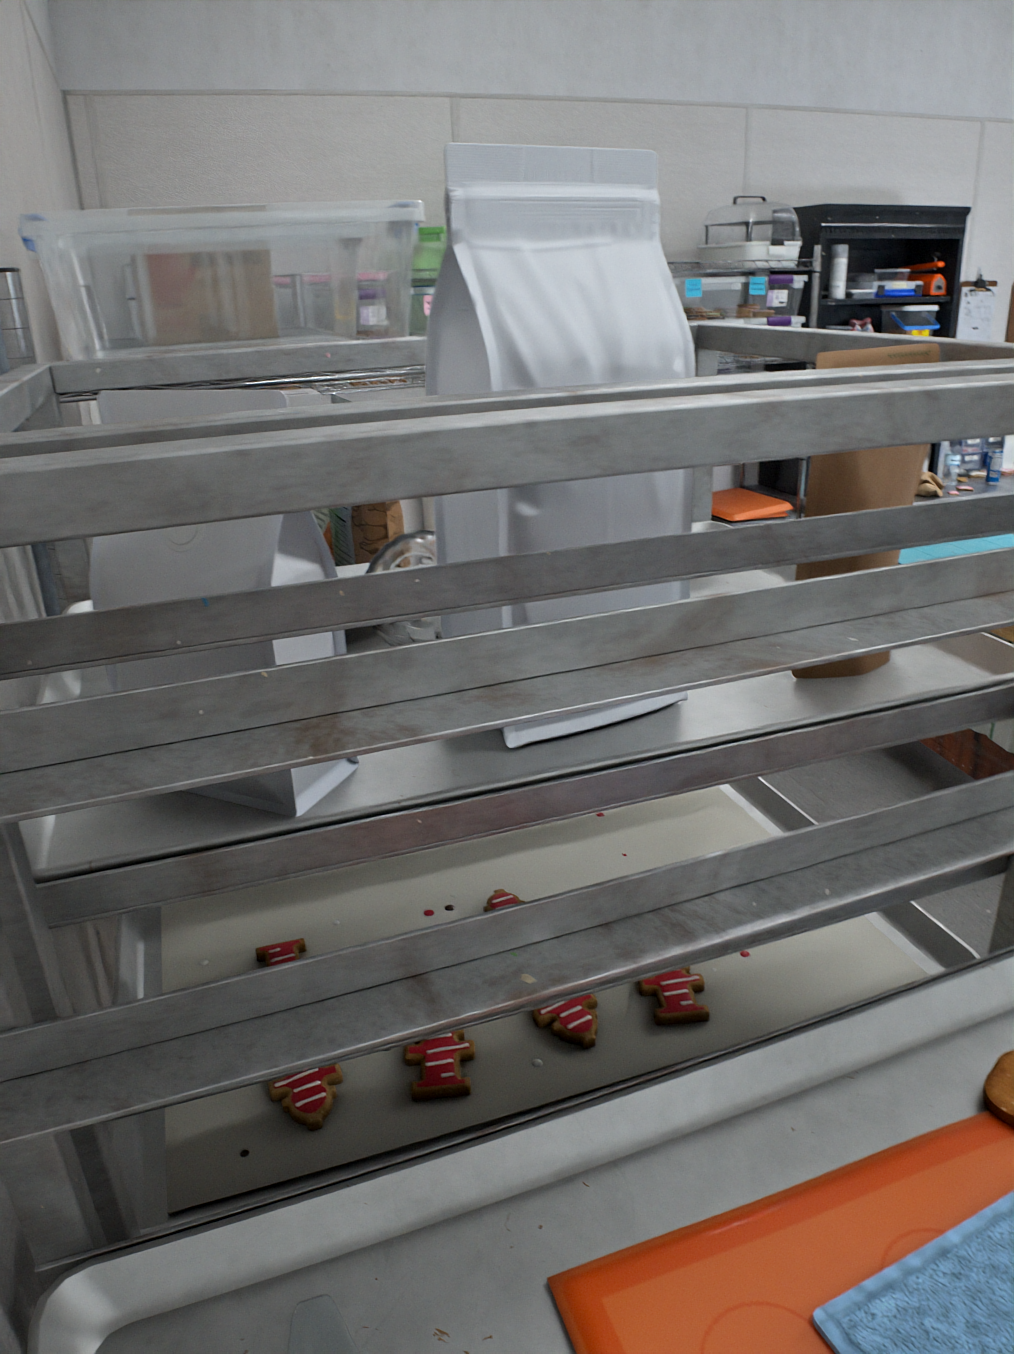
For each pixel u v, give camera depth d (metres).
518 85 3.305
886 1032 0.515
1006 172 4.112
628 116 3.473
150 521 0.303
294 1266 0.409
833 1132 0.466
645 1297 0.388
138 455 0.295
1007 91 3.970
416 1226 0.427
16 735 0.308
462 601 0.453
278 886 0.894
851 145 3.815
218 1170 0.601
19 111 1.579
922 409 0.396
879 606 0.421
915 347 0.630
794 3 3.527
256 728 0.337
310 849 0.474
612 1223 0.425
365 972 0.392
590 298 0.533
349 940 0.817
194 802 0.542
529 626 0.362
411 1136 0.623
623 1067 0.673
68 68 2.835
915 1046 0.516
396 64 3.148
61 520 0.293
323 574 0.525
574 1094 0.652
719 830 0.957
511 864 0.916
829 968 0.760
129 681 0.539
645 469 0.359
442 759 0.581
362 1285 0.401
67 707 0.311
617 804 0.528
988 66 3.897
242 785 0.528
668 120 3.528
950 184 4.036
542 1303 0.391
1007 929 0.672
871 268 4.018
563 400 0.408
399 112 3.206
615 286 0.540
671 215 3.665
